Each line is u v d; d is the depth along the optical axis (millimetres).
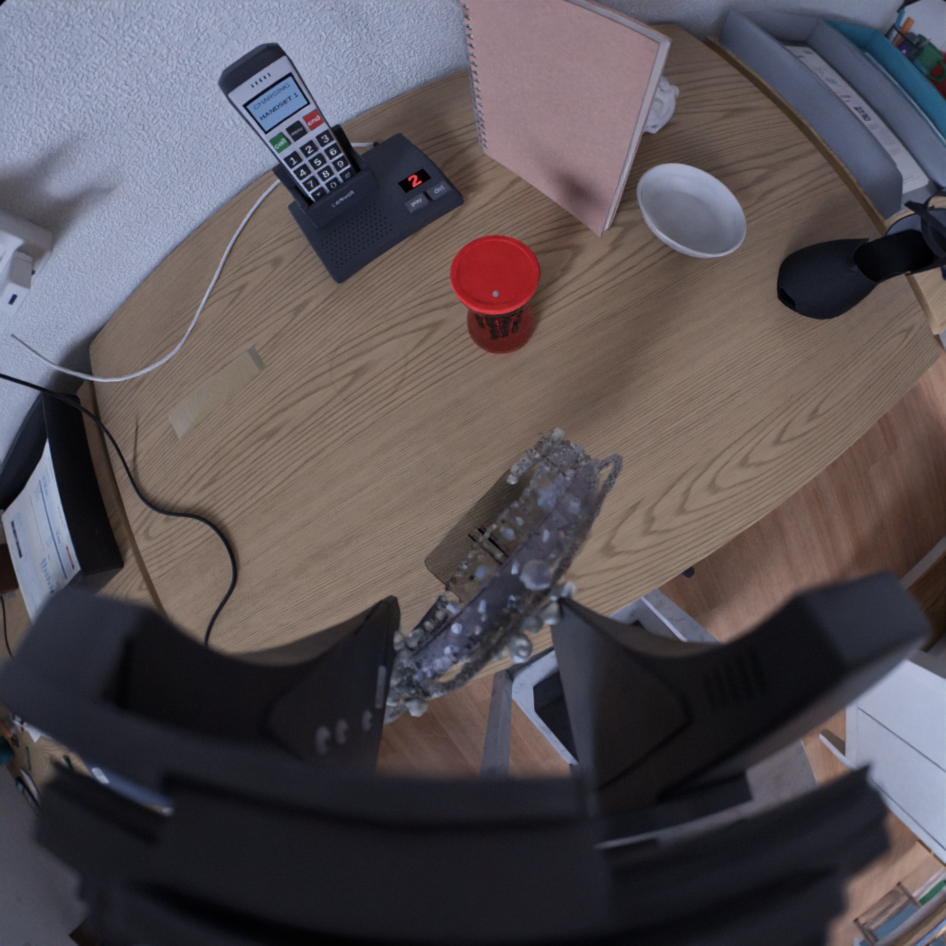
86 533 320
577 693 102
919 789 375
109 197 223
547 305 286
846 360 256
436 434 295
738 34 237
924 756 386
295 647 74
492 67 180
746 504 270
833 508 919
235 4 129
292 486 308
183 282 325
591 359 283
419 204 280
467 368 293
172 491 324
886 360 249
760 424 268
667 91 212
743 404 270
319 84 255
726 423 271
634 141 173
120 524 358
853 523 908
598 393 283
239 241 317
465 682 116
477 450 292
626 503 281
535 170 263
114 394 337
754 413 268
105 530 350
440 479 295
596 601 283
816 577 926
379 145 284
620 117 157
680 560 276
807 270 231
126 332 335
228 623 318
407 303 298
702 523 274
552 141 217
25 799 498
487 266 209
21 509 371
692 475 275
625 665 71
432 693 130
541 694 747
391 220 284
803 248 241
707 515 274
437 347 295
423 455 296
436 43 258
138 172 224
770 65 241
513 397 289
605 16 99
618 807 68
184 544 323
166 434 325
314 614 307
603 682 82
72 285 271
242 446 314
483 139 270
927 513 858
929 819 304
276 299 311
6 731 387
